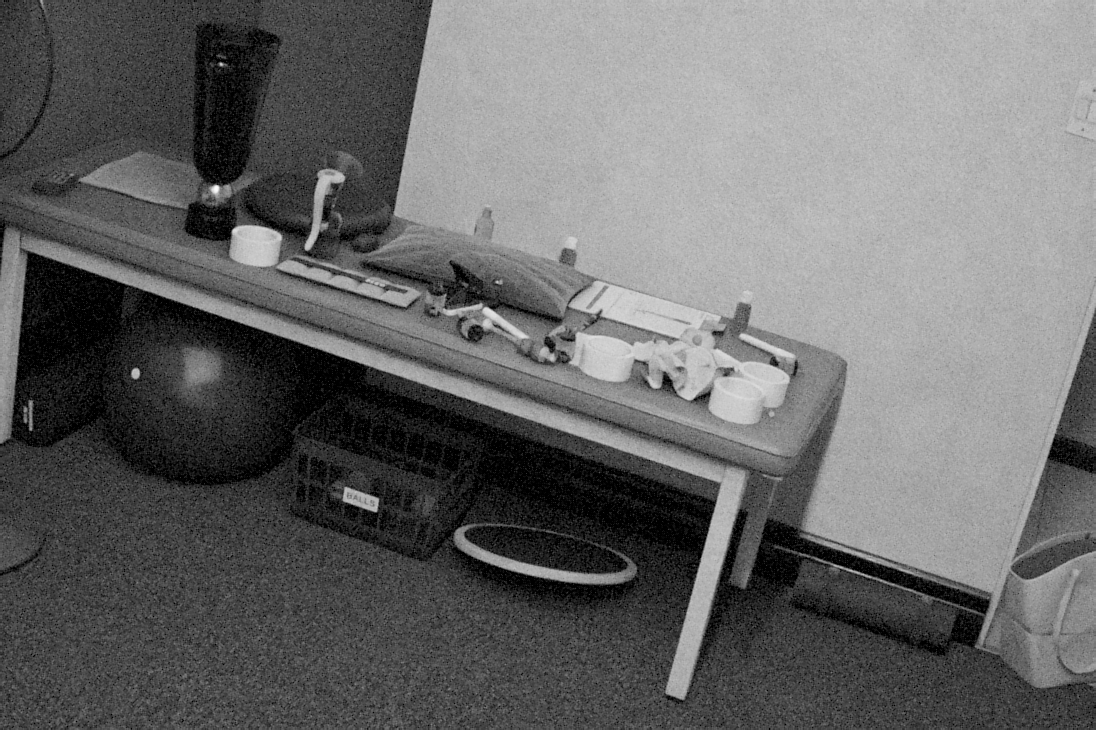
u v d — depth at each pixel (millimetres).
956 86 3488
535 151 3830
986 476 3707
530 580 3688
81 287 4205
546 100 3787
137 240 3421
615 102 3737
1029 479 3677
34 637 3074
